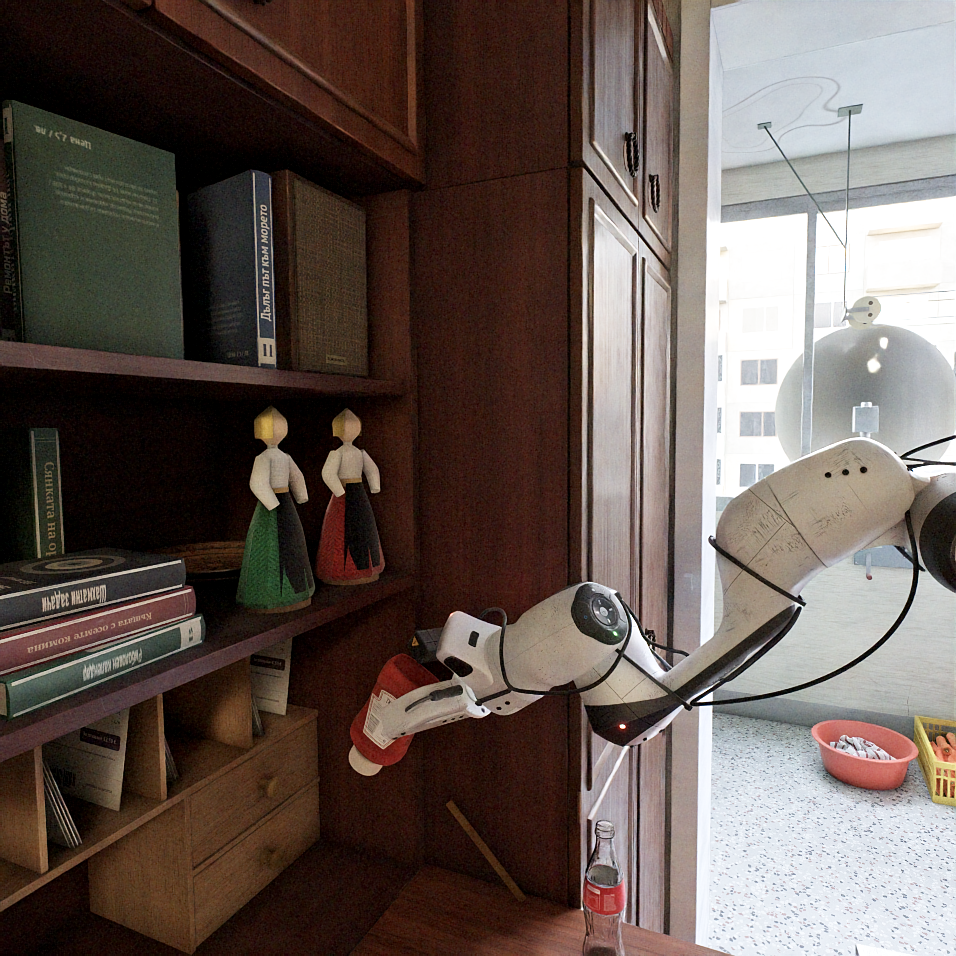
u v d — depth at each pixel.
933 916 1.952
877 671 3.045
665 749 1.593
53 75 0.636
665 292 1.437
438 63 0.933
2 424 0.813
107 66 0.621
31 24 0.555
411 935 0.882
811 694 3.165
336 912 0.925
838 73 2.302
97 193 0.608
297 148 0.806
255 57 0.646
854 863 2.190
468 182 0.927
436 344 0.964
